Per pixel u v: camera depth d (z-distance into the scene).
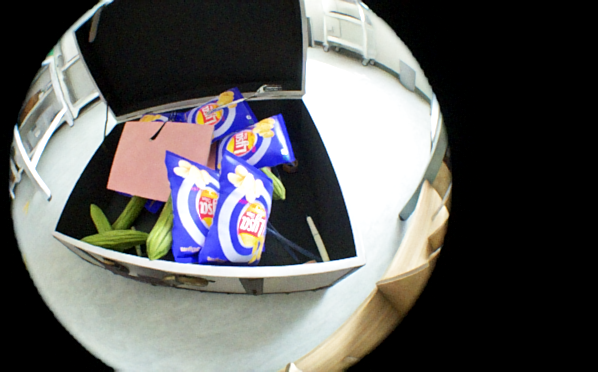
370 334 0.095
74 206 0.342
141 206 0.400
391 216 0.326
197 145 0.383
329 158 0.283
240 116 0.391
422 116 0.589
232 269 0.194
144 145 0.396
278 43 0.357
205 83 0.474
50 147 1.072
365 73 0.989
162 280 0.211
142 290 0.319
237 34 0.347
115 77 0.431
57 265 0.352
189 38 0.356
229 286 0.242
